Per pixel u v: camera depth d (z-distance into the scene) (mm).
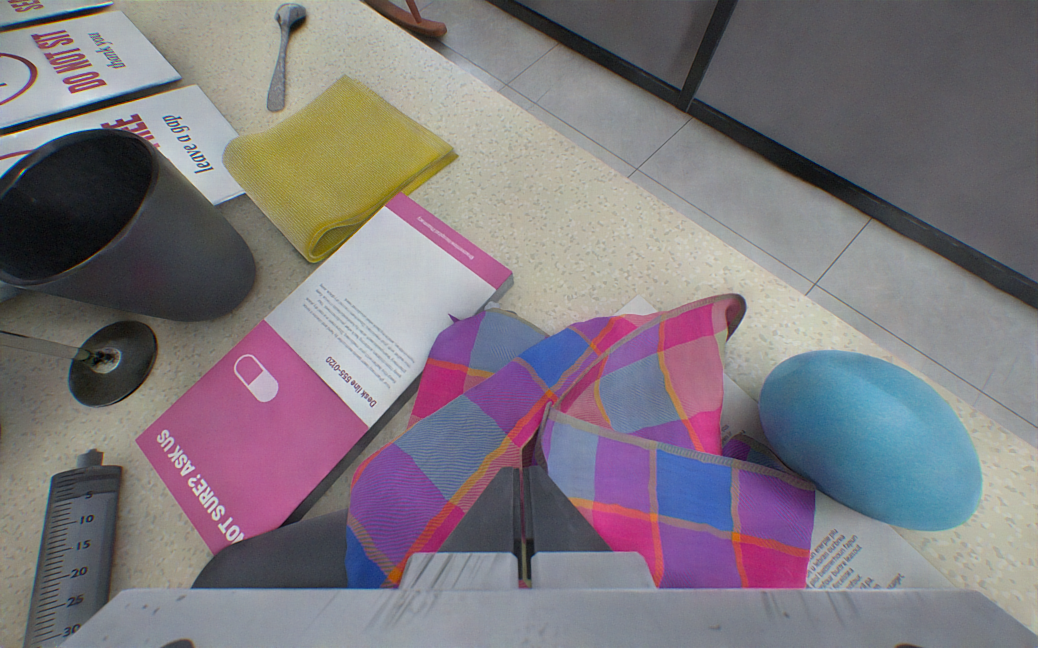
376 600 56
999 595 154
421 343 199
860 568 160
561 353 178
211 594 58
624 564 72
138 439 196
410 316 205
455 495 139
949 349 878
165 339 233
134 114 287
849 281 956
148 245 164
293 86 303
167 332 235
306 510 187
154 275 174
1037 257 831
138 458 209
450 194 251
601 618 52
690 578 142
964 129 776
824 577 161
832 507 169
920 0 701
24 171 175
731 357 197
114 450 212
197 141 279
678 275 215
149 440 195
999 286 908
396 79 295
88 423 219
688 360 182
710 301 175
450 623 52
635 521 151
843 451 134
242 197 268
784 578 148
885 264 962
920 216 936
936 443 124
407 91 289
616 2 1118
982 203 835
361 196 247
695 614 52
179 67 326
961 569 158
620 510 152
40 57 313
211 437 192
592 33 1248
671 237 224
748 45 950
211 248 195
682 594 54
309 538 129
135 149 184
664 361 181
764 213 1045
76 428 219
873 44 786
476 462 150
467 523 88
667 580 140
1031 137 718
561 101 1262
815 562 163
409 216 228
